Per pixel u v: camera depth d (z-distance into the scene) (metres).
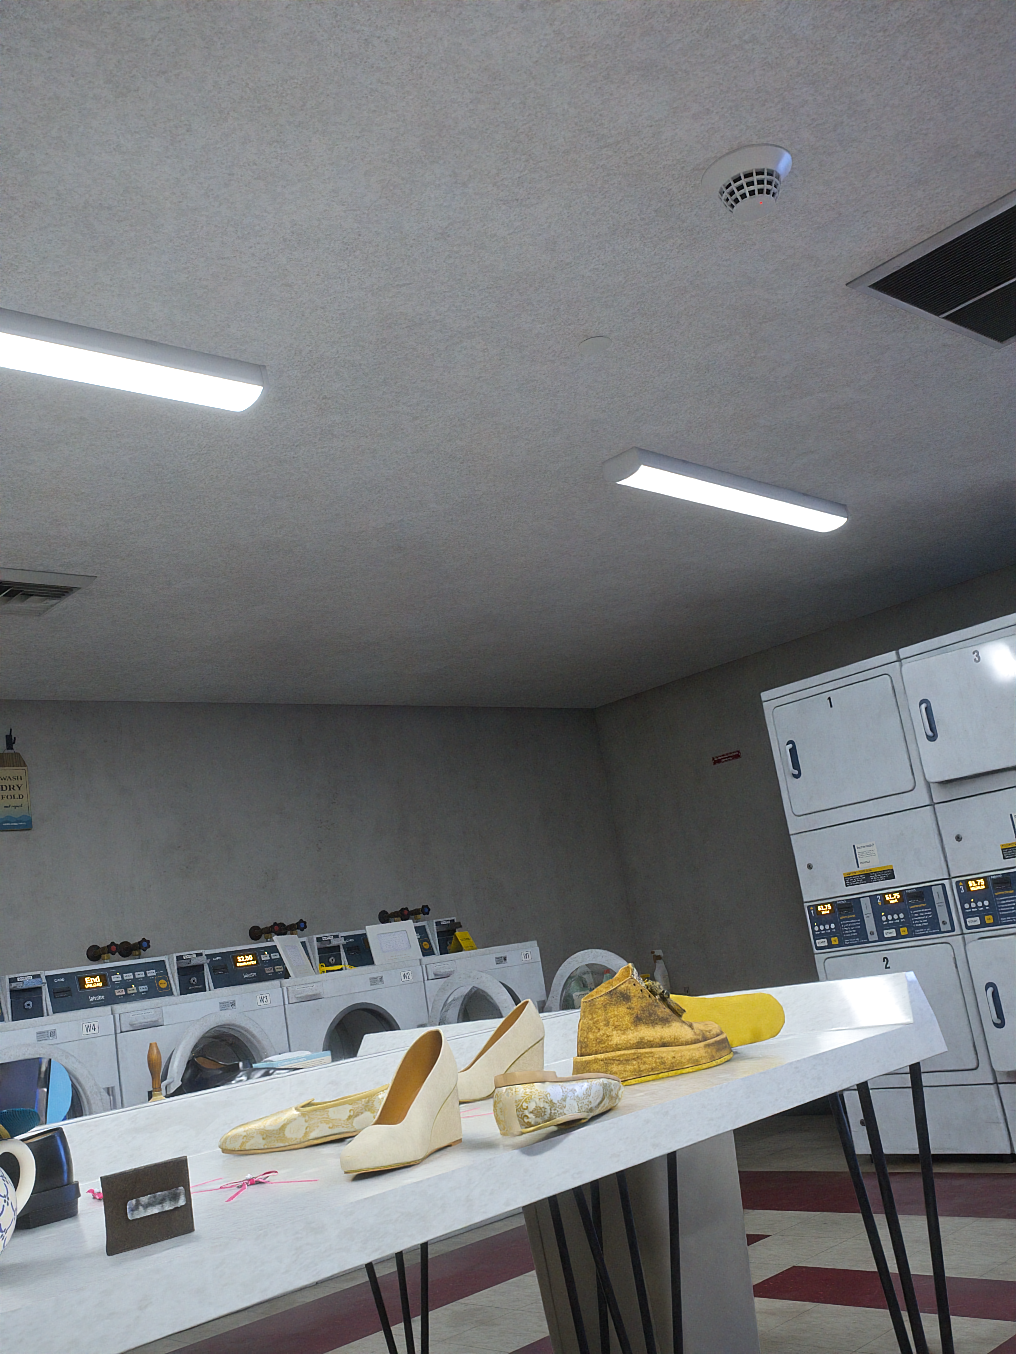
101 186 2.246
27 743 5.541
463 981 5.182
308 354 2.960
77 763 5.668
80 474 3.402
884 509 4.874
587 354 3.190
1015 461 4.561
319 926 6.279
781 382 3.550
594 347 3.146
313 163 2.278
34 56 1.922
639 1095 1.774
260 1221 1.268
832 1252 4.054
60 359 2.659
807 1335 3.305
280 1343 4.049
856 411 3.850
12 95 1.995
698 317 3.091
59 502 3.560
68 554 3.961
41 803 5.514
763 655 7.090
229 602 4.697
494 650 6.088
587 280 2.834
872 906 5.290
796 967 6.889
